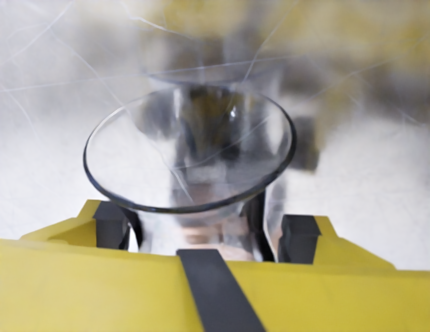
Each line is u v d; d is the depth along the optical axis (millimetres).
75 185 197
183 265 97
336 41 133
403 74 131
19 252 107
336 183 160
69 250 109
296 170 162
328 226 138
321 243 132
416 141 142
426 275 95
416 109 136
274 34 137
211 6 138
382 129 143
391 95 136
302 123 151
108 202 155
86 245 143
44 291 93
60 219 212
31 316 85
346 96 141
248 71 147
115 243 146
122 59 158
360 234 169
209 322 71
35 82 173
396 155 147
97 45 157
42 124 184
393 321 81
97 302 90
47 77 170
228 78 150
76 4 151
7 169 204
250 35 140
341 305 87
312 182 163
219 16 139
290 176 164
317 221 142
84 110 174
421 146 142
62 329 82
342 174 157
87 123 177
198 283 87
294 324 83
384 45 128
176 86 158
